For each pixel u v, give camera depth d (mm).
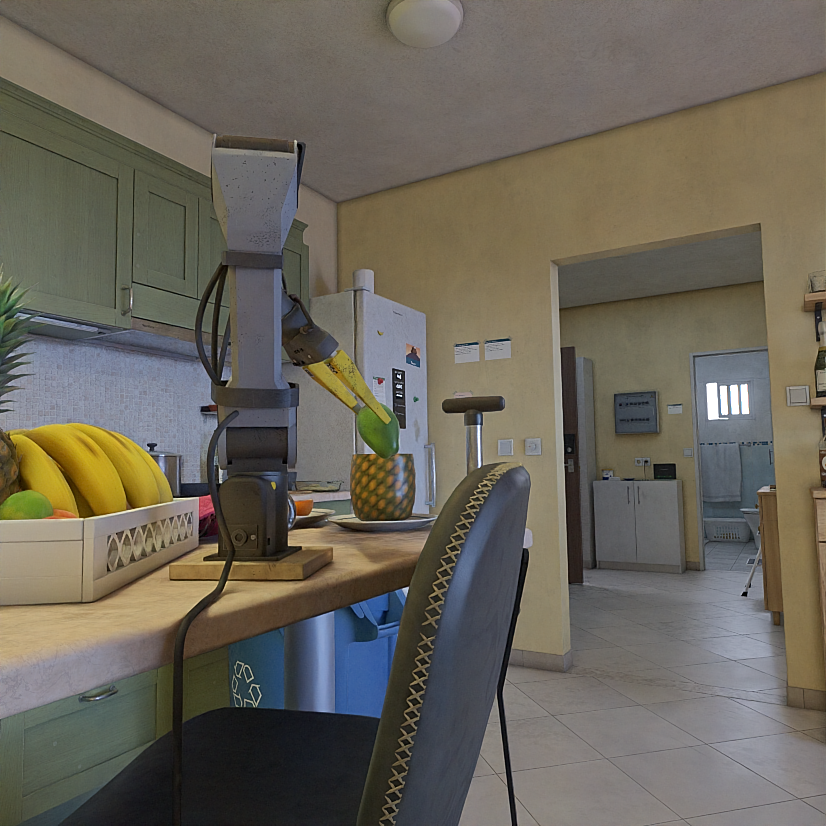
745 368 8589
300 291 3175
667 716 2606
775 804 1925
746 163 2900
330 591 649
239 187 620
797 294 2769
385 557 792
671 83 2836
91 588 547
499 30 2473
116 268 2303
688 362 6241
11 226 2004
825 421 2619
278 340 666
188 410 2977
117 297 2299
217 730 790
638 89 2877
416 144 3338
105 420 2614
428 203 3728
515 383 3393
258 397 677
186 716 2158
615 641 3714
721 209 2941
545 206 3368
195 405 3013
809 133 2783
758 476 8432
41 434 813
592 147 3260
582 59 2658
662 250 5067
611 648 3575
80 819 620
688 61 2682
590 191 3252
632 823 1836
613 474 6534
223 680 2312
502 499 459
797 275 2774
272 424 695
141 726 2020
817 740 2361
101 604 539
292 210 643
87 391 2554
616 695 2850
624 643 3670
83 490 776
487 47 2572
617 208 3179
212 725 803
